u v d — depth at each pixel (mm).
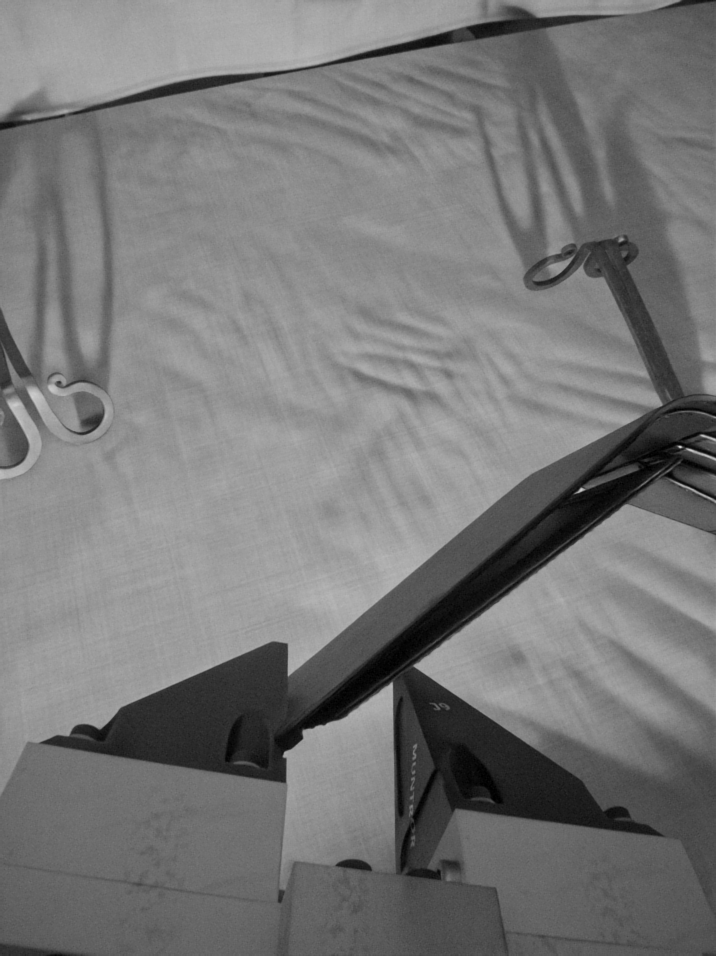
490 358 425
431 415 402
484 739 150
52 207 509
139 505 371
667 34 643
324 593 343
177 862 99
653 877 115
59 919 88
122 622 336
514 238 485
